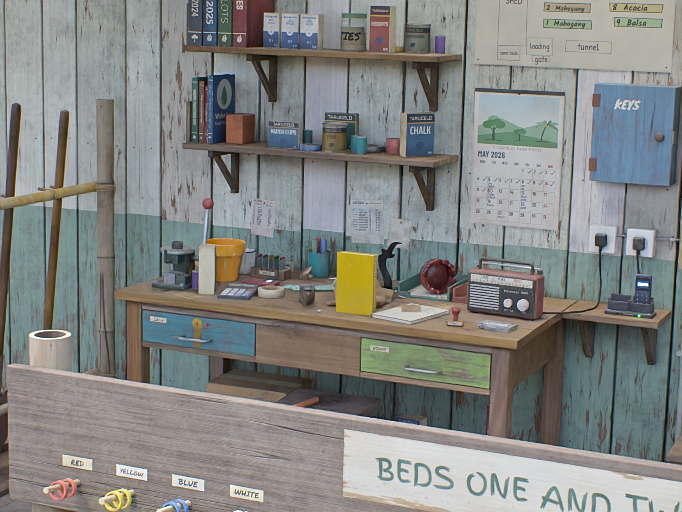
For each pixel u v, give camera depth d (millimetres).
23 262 5565
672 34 4412
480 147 4721
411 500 1827
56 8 5323
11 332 5641
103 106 5164
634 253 4527
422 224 4854
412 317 4295
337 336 4359
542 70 4601
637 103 4402
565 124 4597
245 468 1922
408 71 4789
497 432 4186
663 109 4373
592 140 4478
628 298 4470
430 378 4251
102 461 2018
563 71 4574
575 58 4548
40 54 5384
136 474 1997
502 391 4160
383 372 4311
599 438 4713
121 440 1999
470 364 4191
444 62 4733
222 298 4544
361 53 4605
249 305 4462
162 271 5310
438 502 1812
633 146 4428
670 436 4614
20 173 5506
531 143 4648
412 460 1818
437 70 4727
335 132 4712
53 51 5357
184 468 1963
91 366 5508
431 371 4209
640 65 4467
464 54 4711
